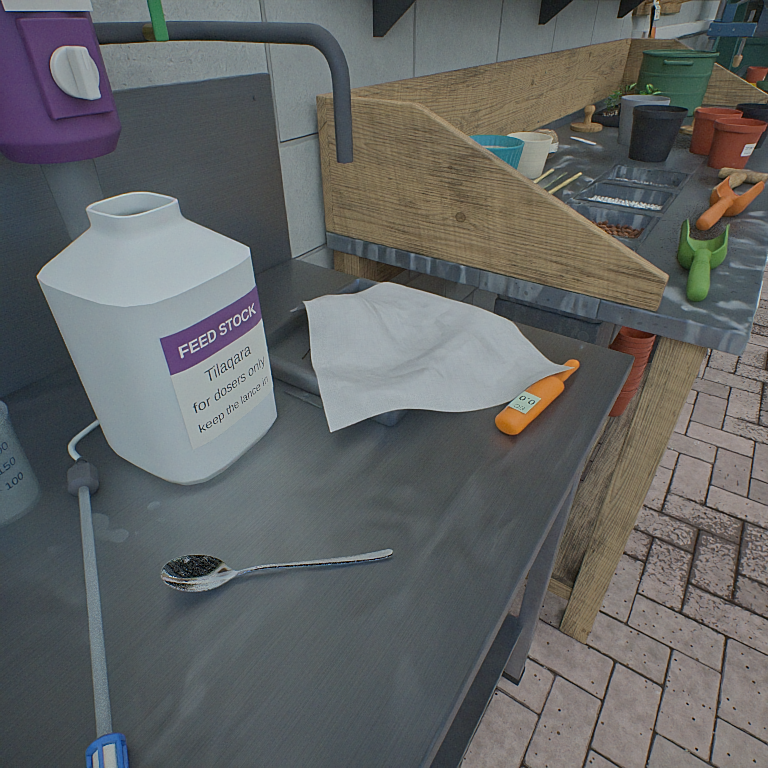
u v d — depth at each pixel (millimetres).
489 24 1355
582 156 1550
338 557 444
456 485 515
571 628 1250
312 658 379
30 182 588
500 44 1438
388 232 956
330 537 465
